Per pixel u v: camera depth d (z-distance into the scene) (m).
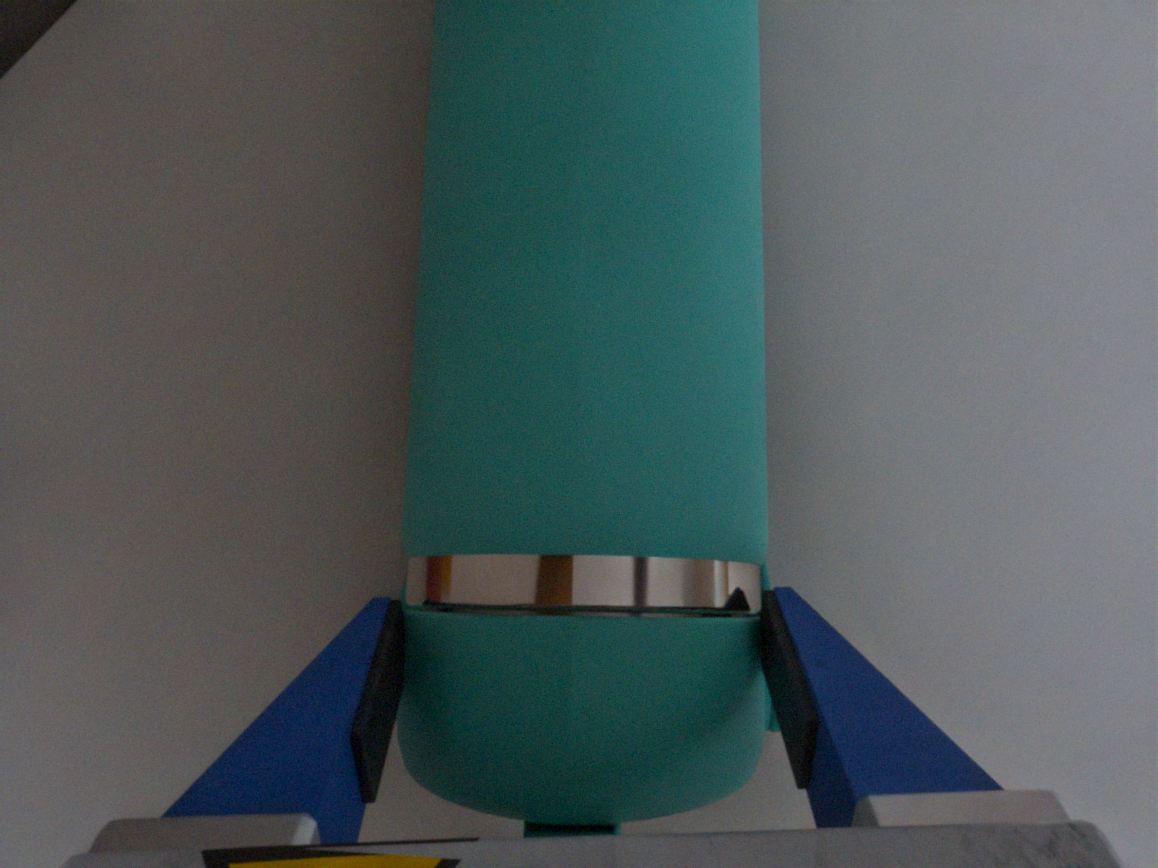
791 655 0.138
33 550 0.227
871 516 0.220
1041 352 0.224
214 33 0.244
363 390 0.229
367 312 0.232
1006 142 0.231
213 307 0.234
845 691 0.128
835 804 0.118
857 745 0.118
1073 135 0.231
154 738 0.220
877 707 0.124
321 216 0.236
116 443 0.230
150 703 0.221
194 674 0.222
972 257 0.228
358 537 0.224
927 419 0.223
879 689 0.128
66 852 0.217
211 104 0.241
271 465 0.228
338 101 0.240
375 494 0.226
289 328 0.232
